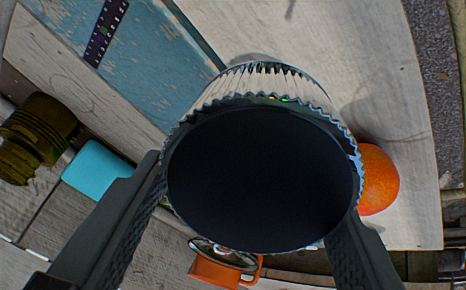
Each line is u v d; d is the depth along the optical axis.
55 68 0.290
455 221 1.546
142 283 0.566
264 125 0.076
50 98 0.345
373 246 0.087
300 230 0.097
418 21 0.731
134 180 0.091
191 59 0.220
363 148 0.206
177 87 0.254
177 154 0.086
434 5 0.671
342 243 0.095
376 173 0.189
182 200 0.098
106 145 0.424
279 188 0.088
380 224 0.358
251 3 0.165
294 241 0.100
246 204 0.094
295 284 0.540
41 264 0.419
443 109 0.947
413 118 0.197
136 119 0.328
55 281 0.050
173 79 0.247
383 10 0.142
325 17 0.158
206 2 0.174
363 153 0.201
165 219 0.598
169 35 0.206
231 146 0.082
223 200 0.094
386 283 0.073
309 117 0.075
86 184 0.374
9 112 0.395
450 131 1.016
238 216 0.098
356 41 0.164
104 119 0.354
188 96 0.260
